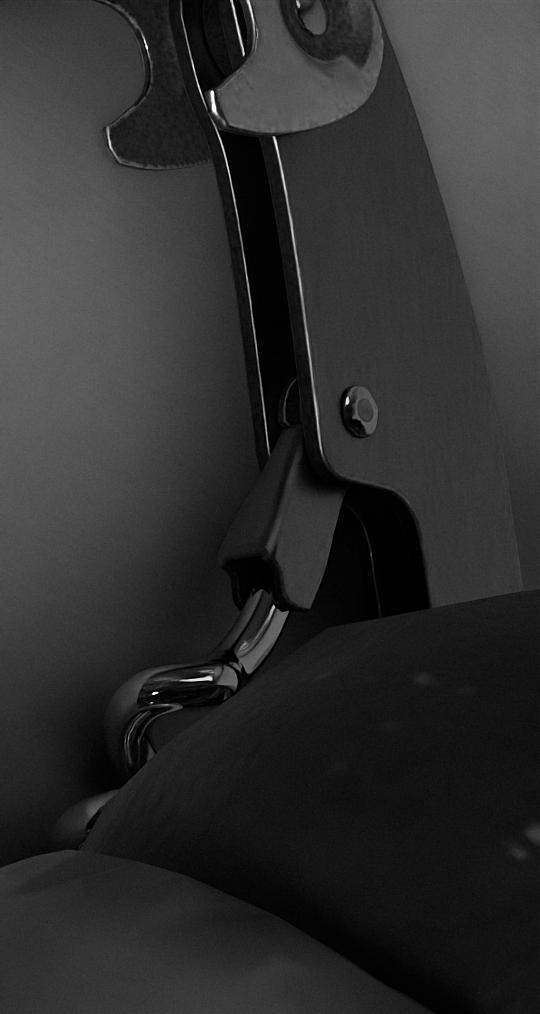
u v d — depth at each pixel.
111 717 0.155
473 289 0.196
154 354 0.168
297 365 0.167
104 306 0.165
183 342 0.170
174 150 0.171
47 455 0.159
